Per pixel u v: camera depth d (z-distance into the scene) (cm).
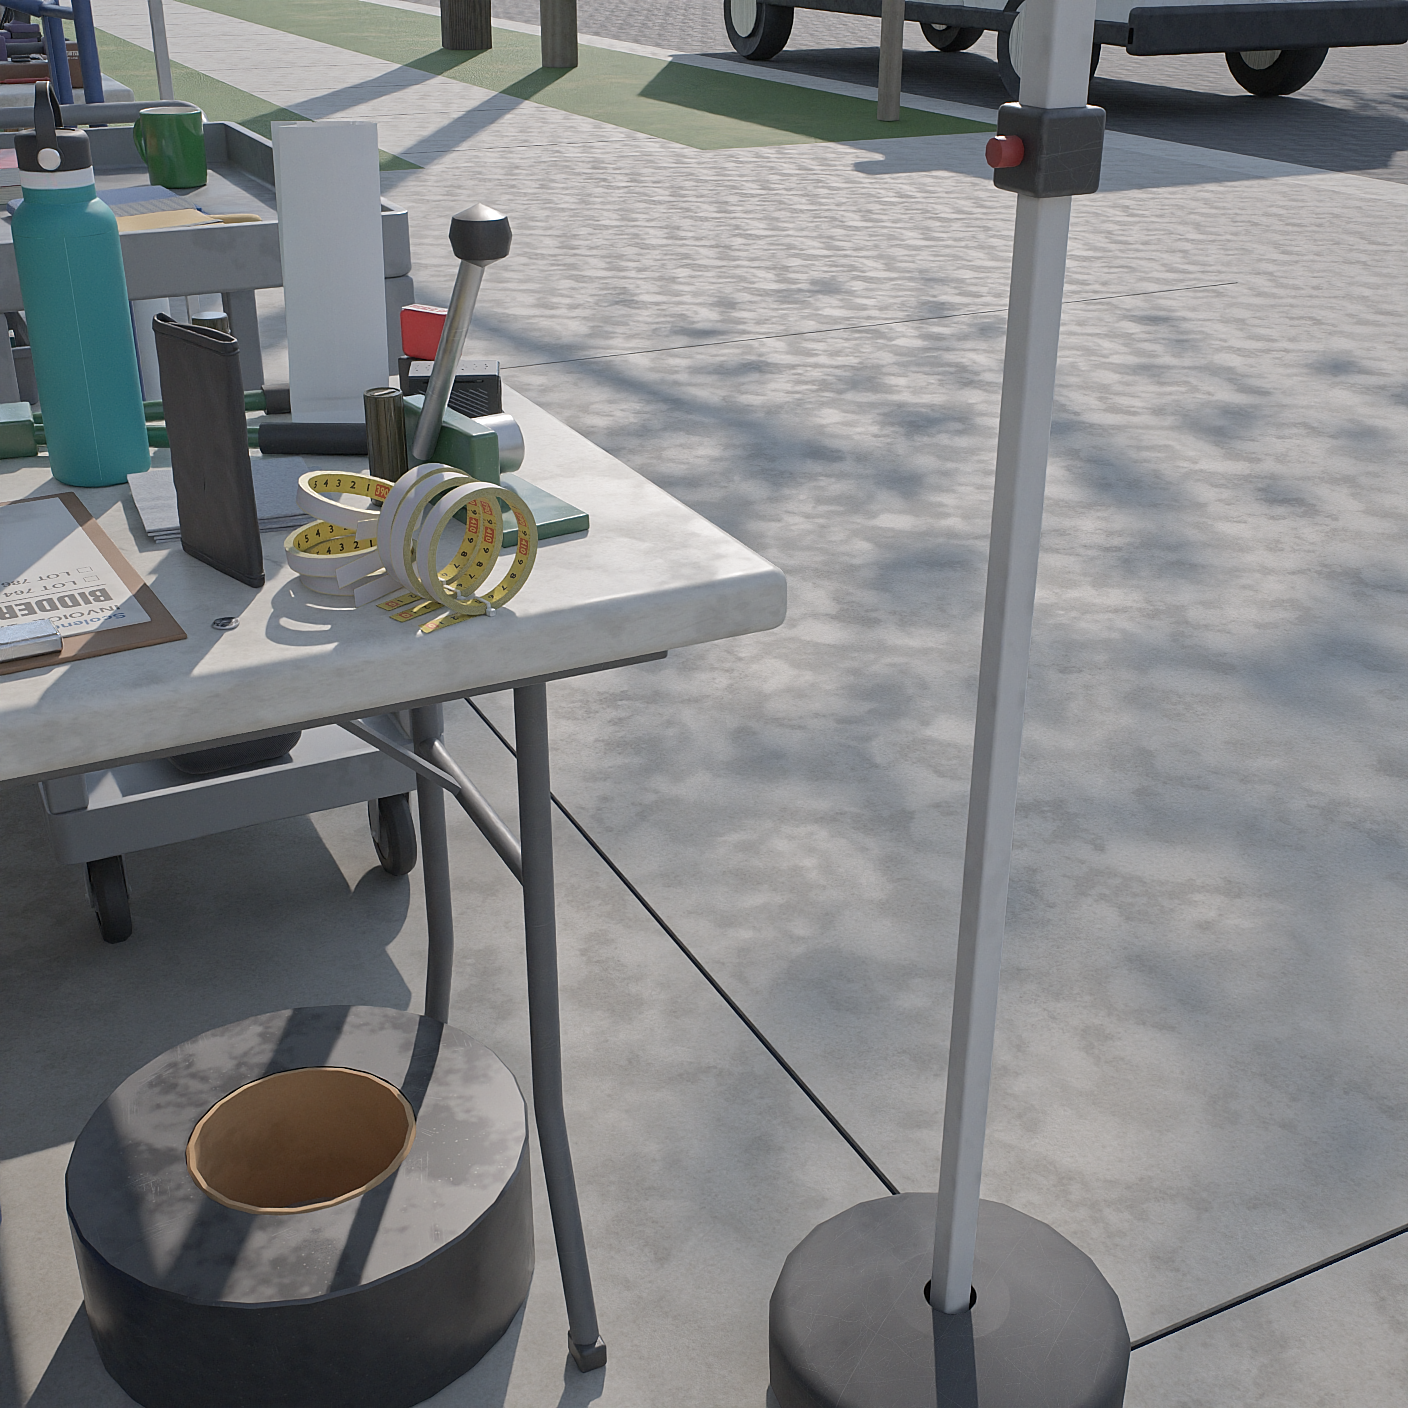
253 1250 138.3
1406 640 290.1
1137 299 530.9
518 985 197.9
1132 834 230.1
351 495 127.3
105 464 127.7
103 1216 141.8
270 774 197.9
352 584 108.8
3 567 112.0
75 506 123.5
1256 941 206.8
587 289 540.7
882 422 407.3
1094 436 397.6
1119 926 209.7
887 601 305.0
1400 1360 147.9
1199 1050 187.3
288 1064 160.2
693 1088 181.0
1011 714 117.2
